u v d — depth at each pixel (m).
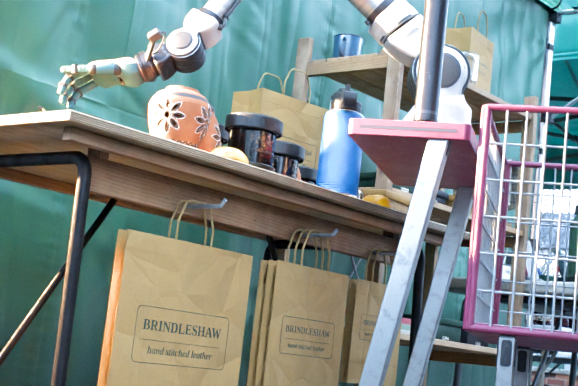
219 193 2.093
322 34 3.369
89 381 2.660
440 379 3.846
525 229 3.337
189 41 2.218
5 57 2.481
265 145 2.141
